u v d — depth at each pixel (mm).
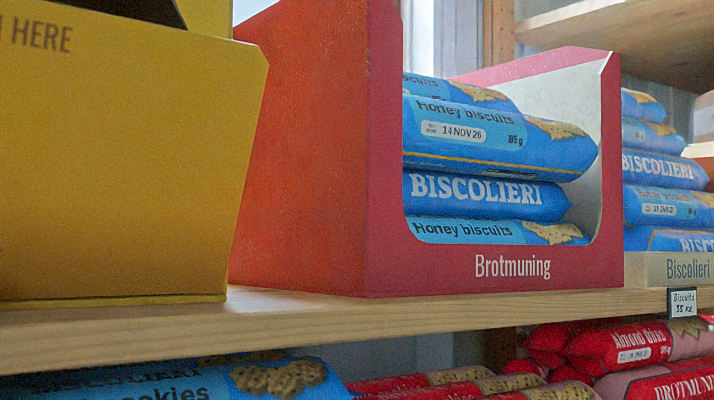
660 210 660
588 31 1132
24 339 262
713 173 1082
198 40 325
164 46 317
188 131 337
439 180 503
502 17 1127
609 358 659
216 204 359
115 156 321
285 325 333
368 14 429
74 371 425
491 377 632
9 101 288
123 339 285
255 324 323
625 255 596
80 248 326
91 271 333
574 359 686
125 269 343
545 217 574
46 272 321
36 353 264
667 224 675
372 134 426
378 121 429
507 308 433
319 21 472
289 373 449
